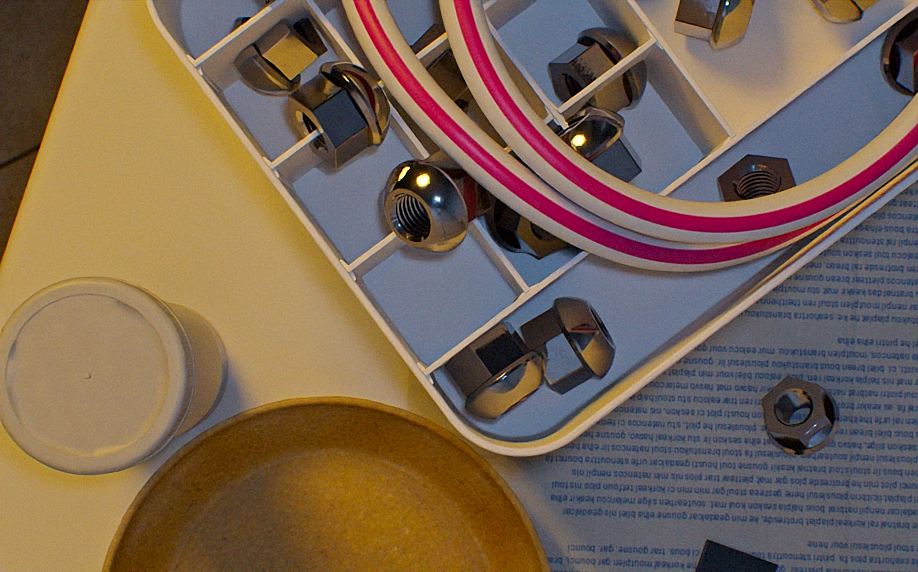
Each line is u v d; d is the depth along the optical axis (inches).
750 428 23.17
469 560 22.94
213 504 23.00
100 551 23.15
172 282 23.29
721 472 23.15
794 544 23.11
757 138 19.22
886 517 23.12
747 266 19.17
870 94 19.24
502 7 18.04
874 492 23.14
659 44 17.47
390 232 19.19
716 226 16.80
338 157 17.11
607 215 16.61
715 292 19.16
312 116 16.87
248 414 22.23
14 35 56.94
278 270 23.29
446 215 16.59
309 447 22.95
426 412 23.18
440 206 16.56
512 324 19.15
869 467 23.15
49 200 23.33
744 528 23.12
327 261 23.29
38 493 23.18
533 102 18.09
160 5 17.93
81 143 23.36
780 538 23.11
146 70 23.39
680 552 23.11
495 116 16.44
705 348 23.21
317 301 23.27
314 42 18.54
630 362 19.13
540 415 19.11
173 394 18.57
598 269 19.17
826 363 23.20
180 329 18.91
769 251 17.89
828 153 19.22
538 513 23.13
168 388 18.58
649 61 18.36
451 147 16.60
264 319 23.26
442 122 16.56
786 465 23.15
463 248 19.18
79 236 23.31
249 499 23.01
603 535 23.12
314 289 23.28
